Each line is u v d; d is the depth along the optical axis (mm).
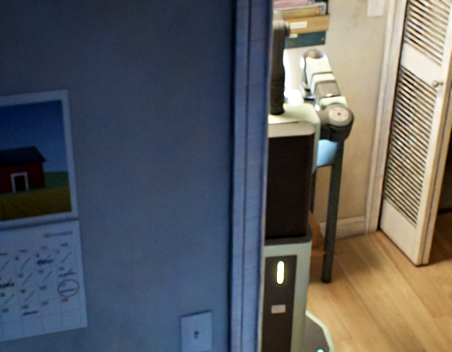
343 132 2814
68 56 1497
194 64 1572
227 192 1744
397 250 4140
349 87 3781
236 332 1935
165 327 1891
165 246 1773
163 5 1495
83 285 1765
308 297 3850
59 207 1652
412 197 3934
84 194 1654
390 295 3863
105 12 1473
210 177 1713
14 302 1738
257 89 1626
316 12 3496
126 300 1821
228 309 1914
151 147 1639
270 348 3040
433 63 3569
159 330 1891
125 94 1565
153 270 1798
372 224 4232
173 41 1536
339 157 3569
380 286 3919
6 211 1624
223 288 1878
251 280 1876
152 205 1711
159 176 1679
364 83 3792
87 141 1595
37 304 1758
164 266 1800
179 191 1711
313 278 3962
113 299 1810
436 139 3654
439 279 3959
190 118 1629
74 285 1759
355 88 3792
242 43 1557
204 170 1701
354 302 3823
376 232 4262
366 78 3781
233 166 1698
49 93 1522
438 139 3657
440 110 3583
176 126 1630
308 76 2991
